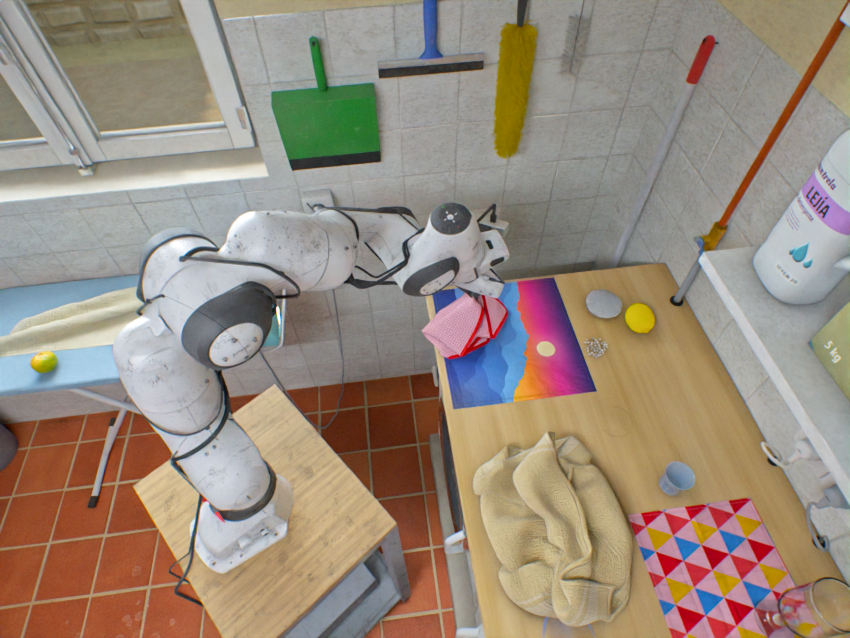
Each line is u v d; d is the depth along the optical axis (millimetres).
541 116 1389
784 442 1048
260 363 2142
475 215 1097
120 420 1942
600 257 1832
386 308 1957
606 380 1192
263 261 651
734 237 1126
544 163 1513
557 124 1414
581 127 1431
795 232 726
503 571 935
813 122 894
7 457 2135
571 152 1493
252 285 630
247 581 1057
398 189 1521
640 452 1087
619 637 889
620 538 937
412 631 1758
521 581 913
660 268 1396
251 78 1213
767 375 1075
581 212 1687
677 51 1253
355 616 1658
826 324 701
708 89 1156
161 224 1515
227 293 615
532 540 969
